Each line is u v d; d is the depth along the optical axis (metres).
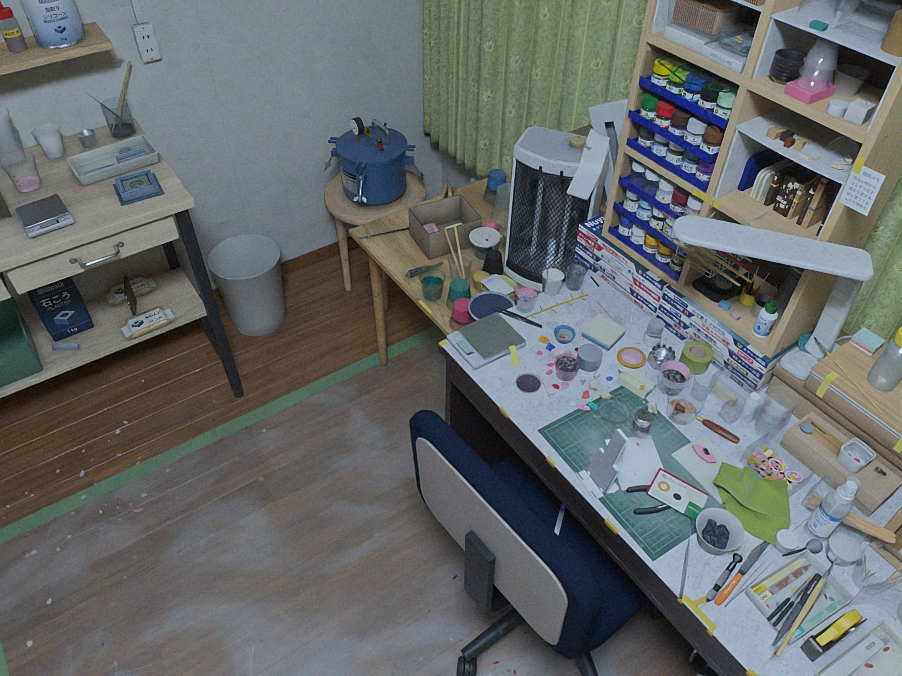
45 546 1.820
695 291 1.356
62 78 1.792
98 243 1.614
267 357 2.322
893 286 1.351
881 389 1.144
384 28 2.252
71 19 1.611
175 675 1.594
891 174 1.054
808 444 1.173
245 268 2.423
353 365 2.299
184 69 1.962
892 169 1.044
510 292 1.675
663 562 1.065
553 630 1.103
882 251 1.287
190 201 1.671
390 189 2.184
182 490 1.951
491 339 1.381
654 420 1.261
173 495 1.939
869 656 0.947
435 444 1.141
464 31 2.097
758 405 1.274
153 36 1.839
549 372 1.342
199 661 1.618
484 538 1.157
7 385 1.906
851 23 0.975
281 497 1.939
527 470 1.510
